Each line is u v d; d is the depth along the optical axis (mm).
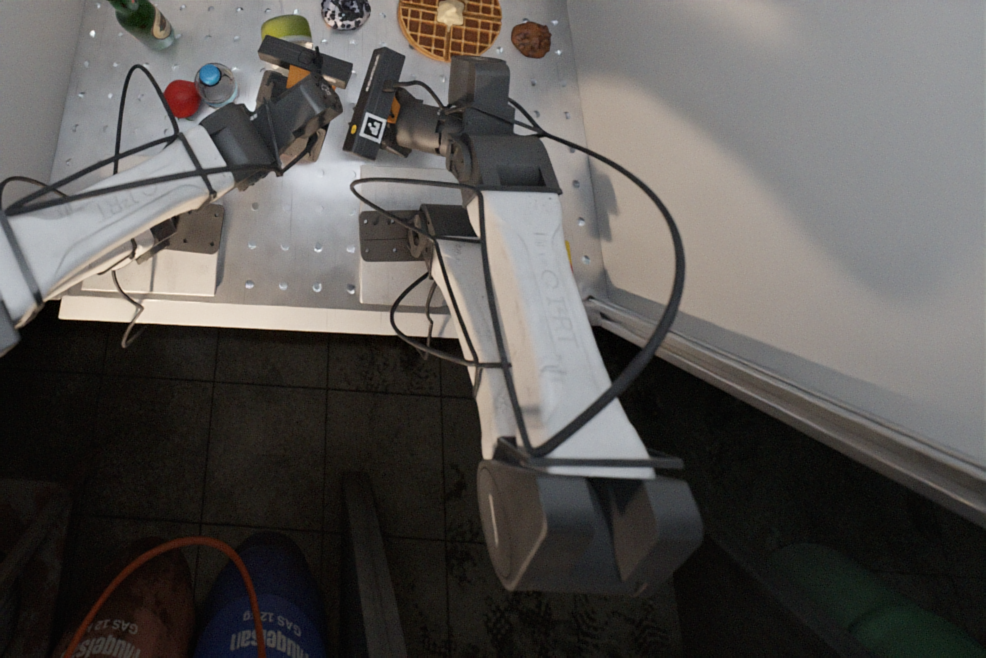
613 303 622
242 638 884
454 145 435
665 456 278
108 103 729
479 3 759
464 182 425
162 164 367
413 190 676
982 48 298
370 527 1033
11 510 1080
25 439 1248
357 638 870
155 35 677
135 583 1014
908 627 953
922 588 1150
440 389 1279
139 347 1312
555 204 371
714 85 491
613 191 642
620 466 262
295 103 456
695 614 1088
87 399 1275
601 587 281
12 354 1308
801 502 1202
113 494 1211
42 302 276
